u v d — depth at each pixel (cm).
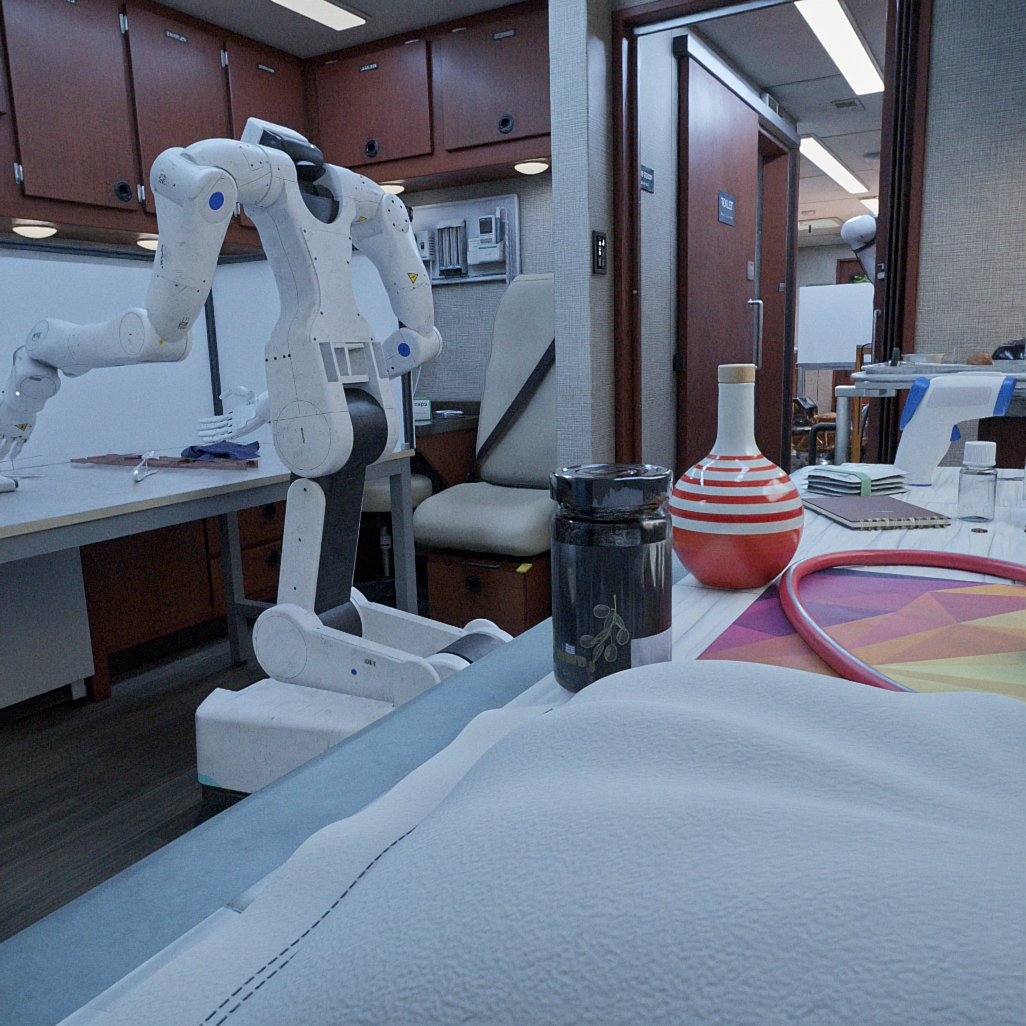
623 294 275.8
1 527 140.3
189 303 141.8
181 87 297.2
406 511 239.3
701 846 20.1
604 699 33.1
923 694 30.8
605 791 23.2
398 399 238.9
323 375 150.6
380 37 327.8
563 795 23.5
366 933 20.9
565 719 28.0
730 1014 16.3
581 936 18.4
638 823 21.1
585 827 21.4
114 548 265.2
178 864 33.3
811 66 377.2
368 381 164.7
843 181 636.6
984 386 104.6
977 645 53.0
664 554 46.2
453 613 300.6
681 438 336.0
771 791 23.2
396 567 242.7
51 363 163.5
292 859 30.6
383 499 314.1
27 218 256.7
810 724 27.6
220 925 29.1
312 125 351.8
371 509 315.2
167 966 25.9
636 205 275.6
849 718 27.6
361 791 38.4
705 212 336.5
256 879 32.1
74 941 29.0
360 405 159.2
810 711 28.2
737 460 66.0
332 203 159.4
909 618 58.5
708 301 347.0
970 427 230.3
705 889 18.7
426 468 384.2
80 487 182.5
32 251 218.1
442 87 316.6
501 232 344.0
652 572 45.7
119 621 268.4
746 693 29.9
